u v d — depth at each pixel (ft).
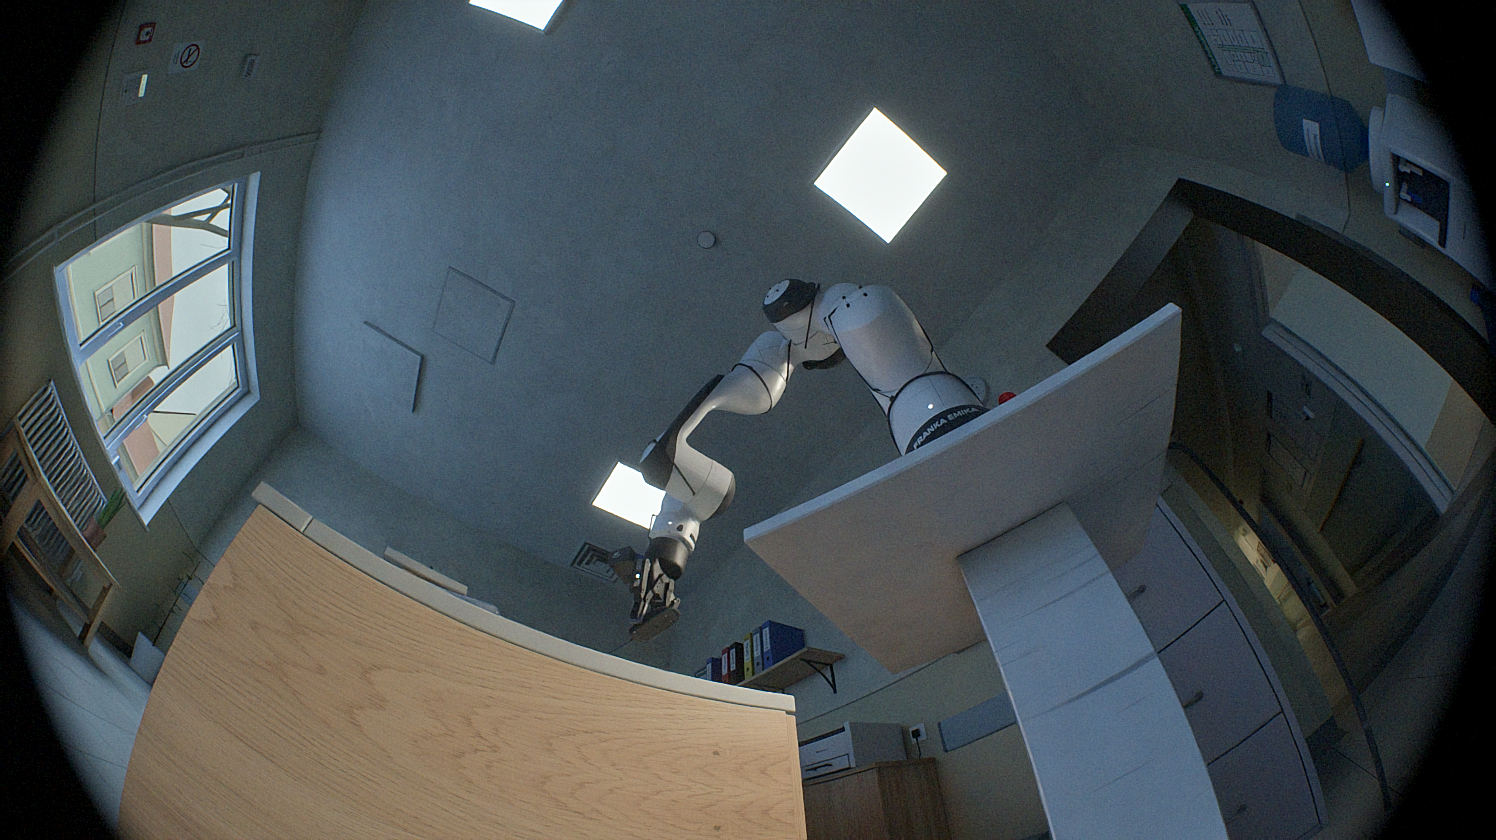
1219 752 1.060
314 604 0.855
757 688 7.963
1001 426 0.748
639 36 5.272
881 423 9.755
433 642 1.086
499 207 6.815
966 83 5.743
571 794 0.983
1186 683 1.605
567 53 5.297
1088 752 0.482
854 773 4.242
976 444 0.771
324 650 0.789
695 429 10.048
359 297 7.399
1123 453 0.822
